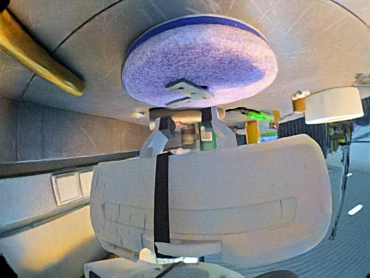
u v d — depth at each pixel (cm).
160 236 6.0
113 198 9.3
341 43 5.1
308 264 195.7
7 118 6.0
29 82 6.8
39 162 14.0
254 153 8.0
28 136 10.2
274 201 6.4
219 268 7.2
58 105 15.4
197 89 12.6
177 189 8.4
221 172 8.1
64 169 17.5
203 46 6.8
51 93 11.1
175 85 11.2
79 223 18.0
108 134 30.1
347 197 418.0
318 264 166.6
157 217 6.9
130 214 8.5
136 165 10.2
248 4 5.0
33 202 9.0
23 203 7.0
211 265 8.0
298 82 15.7
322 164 5.8
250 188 7.1
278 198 6.2
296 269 204.6
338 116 15.1
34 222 8.9
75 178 18.4
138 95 13.5
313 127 206.0
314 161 6.2
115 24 5.8
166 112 27.2
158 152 12.4
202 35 6.0
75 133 20.3
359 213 229.4
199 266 7.9
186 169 8.8
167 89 12.9
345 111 13.8
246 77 11.0
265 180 7.0
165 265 8.2
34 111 11.3
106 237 7.7
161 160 9.6
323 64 9.5
